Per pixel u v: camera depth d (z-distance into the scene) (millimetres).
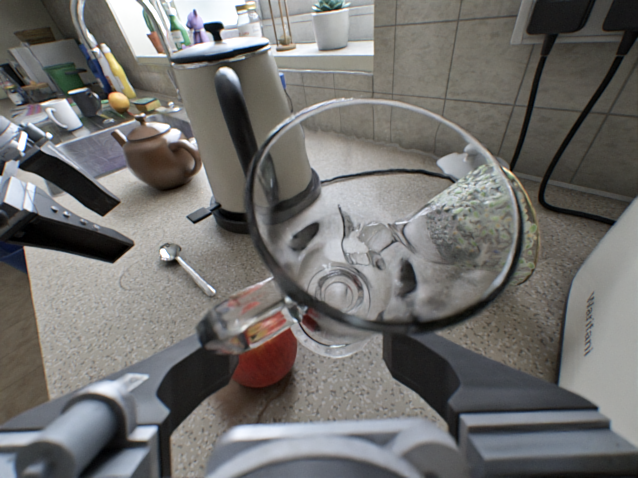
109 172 646
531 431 72
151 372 96
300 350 255
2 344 1444
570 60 319
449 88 425
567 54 318
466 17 364
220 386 127
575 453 65
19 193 176
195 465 199
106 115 1157
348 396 220
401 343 129
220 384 127
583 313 200
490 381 89
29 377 1278
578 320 203
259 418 216
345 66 543
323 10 567
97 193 287
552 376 213
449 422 79
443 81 426
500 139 415
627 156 330
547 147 380
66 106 996
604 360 151
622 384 130
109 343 287
